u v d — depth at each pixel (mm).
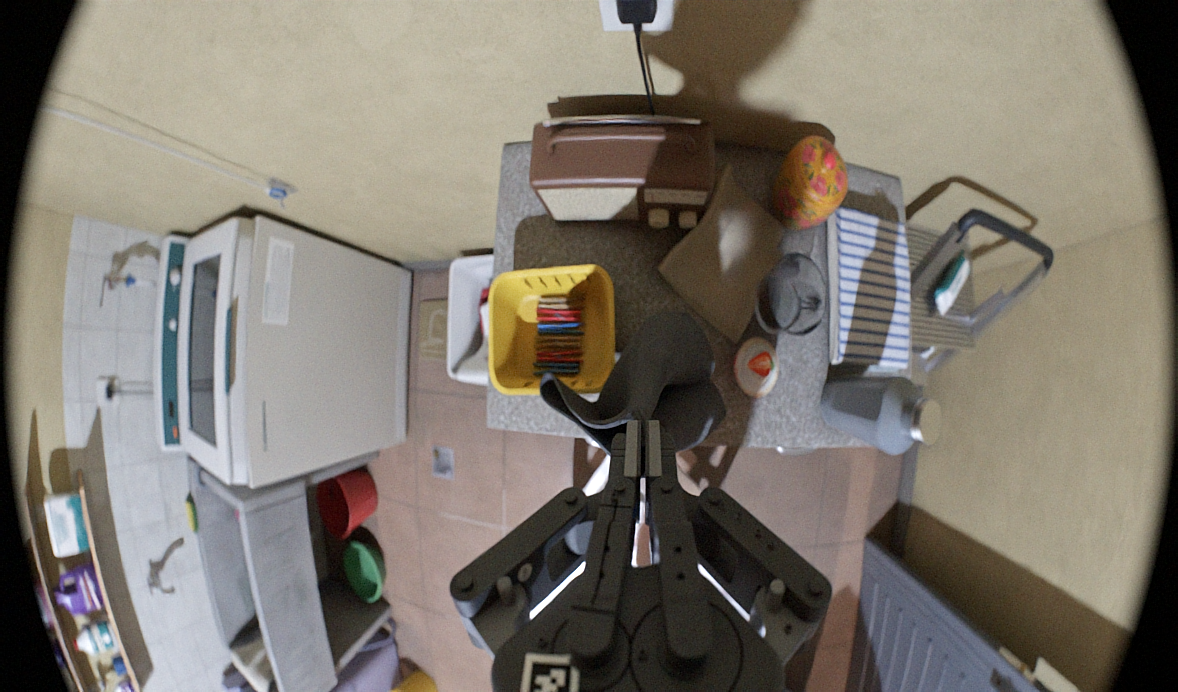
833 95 371
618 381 428
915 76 272
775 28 301
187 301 684
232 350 657
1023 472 517
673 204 478
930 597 737
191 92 248
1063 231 303
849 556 1259
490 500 1495
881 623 1035
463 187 775
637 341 354
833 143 473
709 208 495
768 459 1331
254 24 221
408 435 1559
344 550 1504
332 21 275
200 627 718
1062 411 369
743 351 497
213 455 640
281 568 862
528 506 1470
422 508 1548
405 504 1563
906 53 250
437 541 1534
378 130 517
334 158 577
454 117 513
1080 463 269
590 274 502
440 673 1536
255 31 231
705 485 1367
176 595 633
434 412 1539
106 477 380
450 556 1524
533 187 455
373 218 928
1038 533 400
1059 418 380
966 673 466
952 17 167
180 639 583
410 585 1559
